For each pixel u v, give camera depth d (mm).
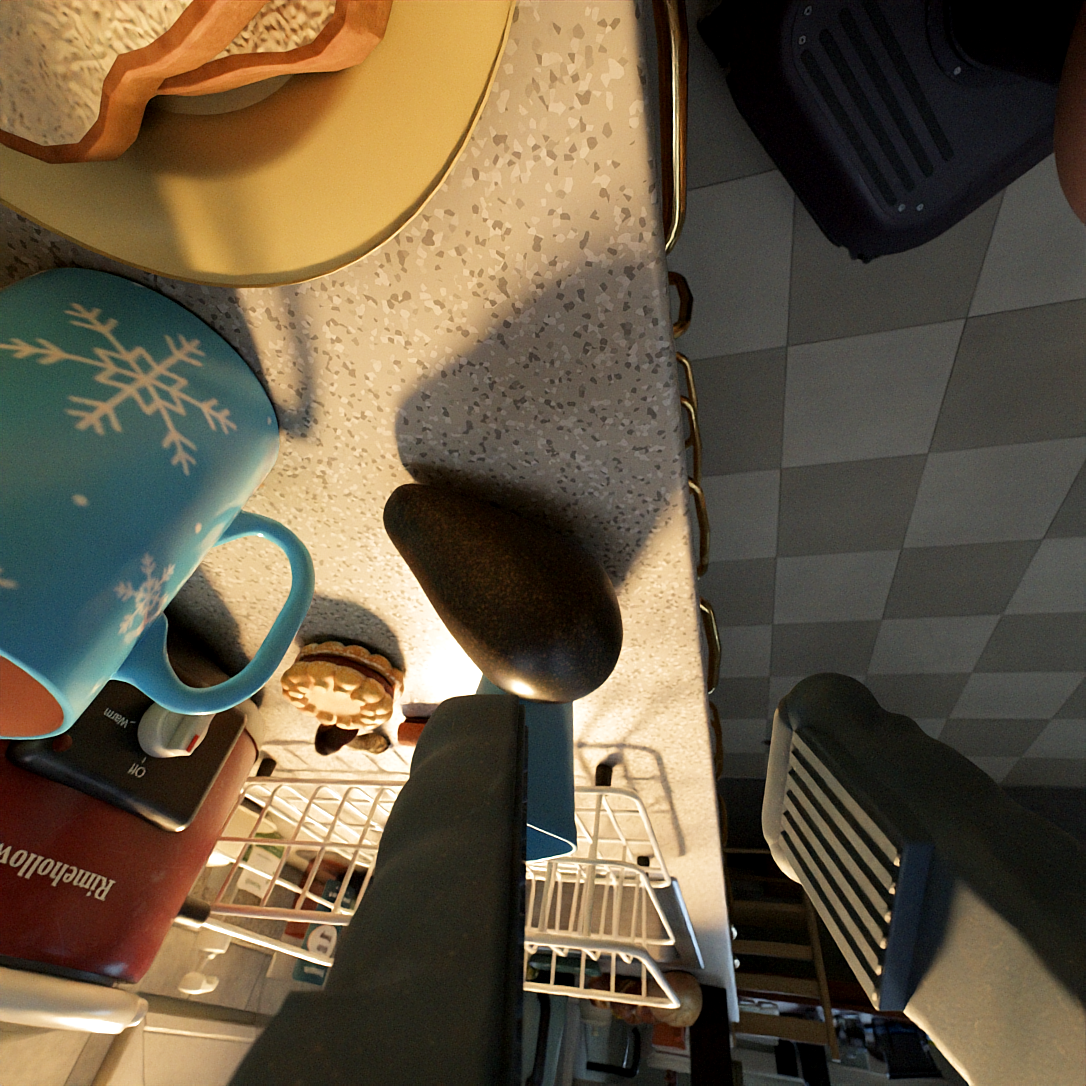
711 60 804
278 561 290
